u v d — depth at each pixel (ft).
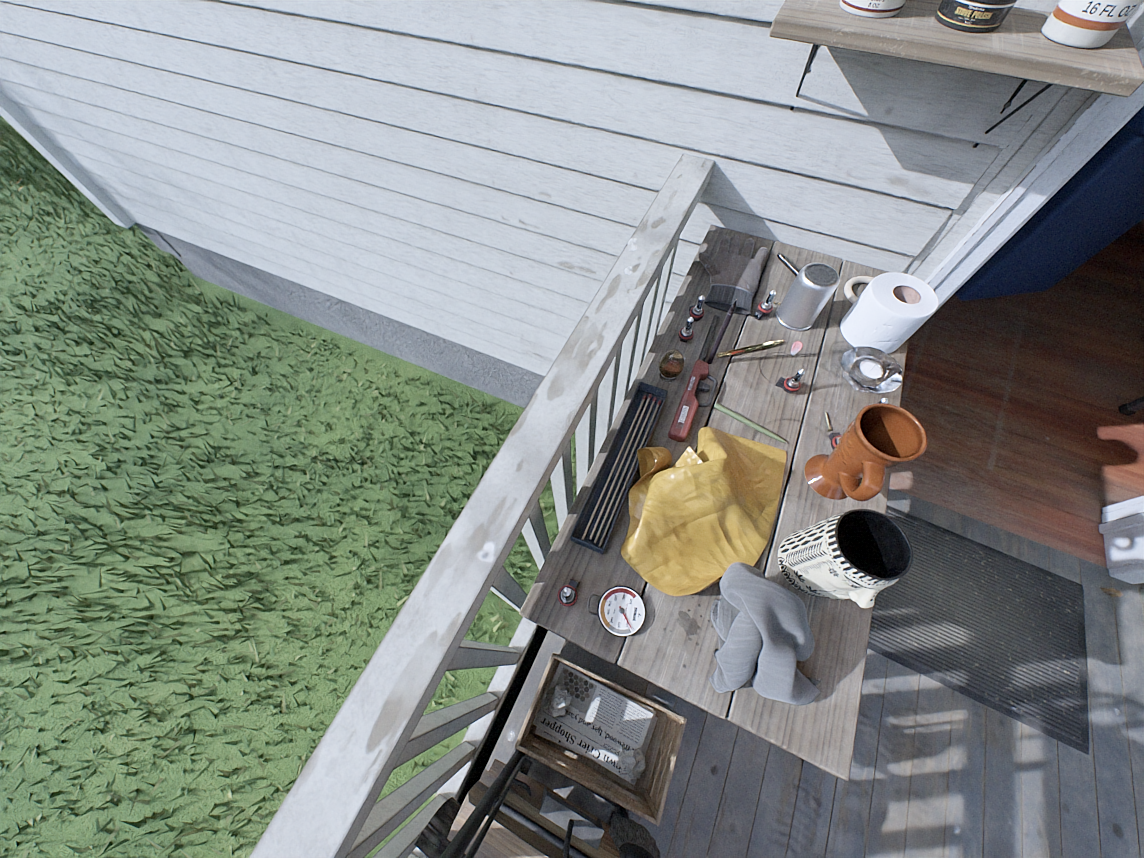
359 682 1.418
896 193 2.514
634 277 2.309
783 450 2.221
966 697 3.835
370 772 1.301
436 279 5.315
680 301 2.755
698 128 2.699
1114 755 3.604
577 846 2.524
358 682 1.418
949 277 2.740
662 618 1.855
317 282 6.803
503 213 3.964
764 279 2.835
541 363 5.868
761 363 2.503
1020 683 3.859
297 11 3.200
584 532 2.019
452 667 1.833
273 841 1.227
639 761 3.437
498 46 2.803
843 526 1.793
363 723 1.362
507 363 6.382
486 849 2.398
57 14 4.369
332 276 6.417
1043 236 5.126
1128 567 4.159
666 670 1.760
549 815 2.206
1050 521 4.584
